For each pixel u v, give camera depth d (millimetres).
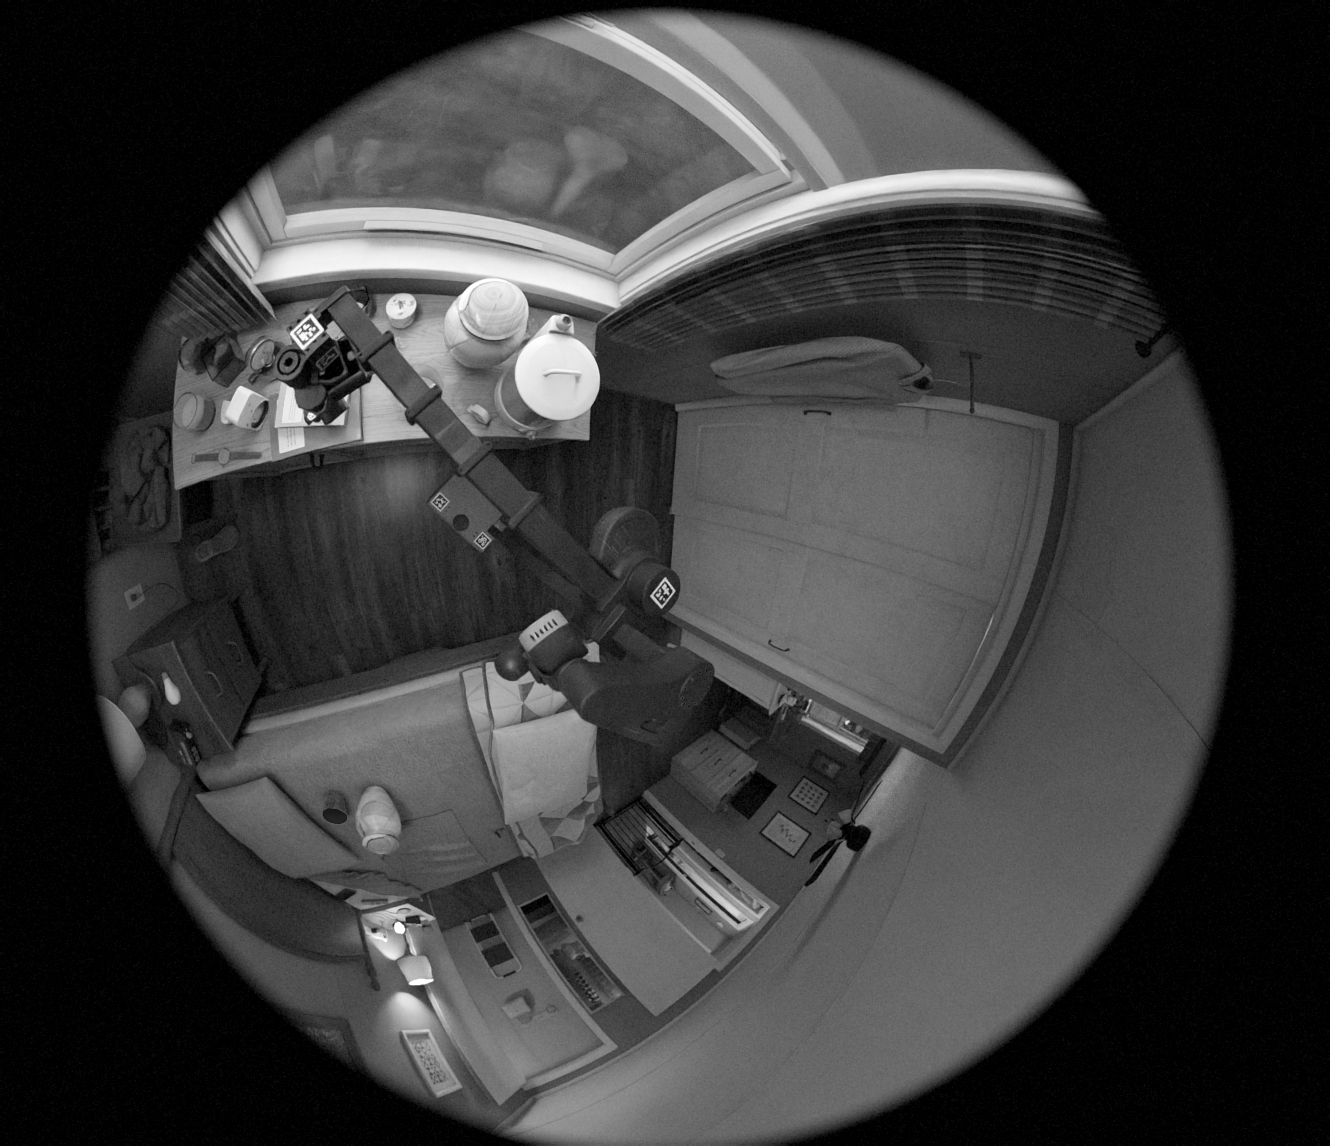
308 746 540
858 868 1224
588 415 830
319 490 761
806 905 1517
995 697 765
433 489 1127
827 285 339
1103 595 263
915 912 416
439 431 264
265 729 488
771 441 1447
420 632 1255
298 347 111
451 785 954
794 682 1596
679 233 386
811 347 606
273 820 309
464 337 402
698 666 364
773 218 268
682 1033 607
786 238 274
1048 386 313
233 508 460
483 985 1176
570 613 1853
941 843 597
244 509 506
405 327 415
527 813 1050
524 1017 939
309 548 786
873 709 1233
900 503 1039
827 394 899
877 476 1090
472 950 1564
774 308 465
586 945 1488
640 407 1702
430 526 1167
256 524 568
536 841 1303
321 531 812
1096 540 312
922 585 1048
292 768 467
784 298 421
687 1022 749
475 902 1918
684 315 558
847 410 1107
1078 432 354
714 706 3675
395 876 774
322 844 460
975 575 835
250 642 602
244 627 574
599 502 1747
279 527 658
